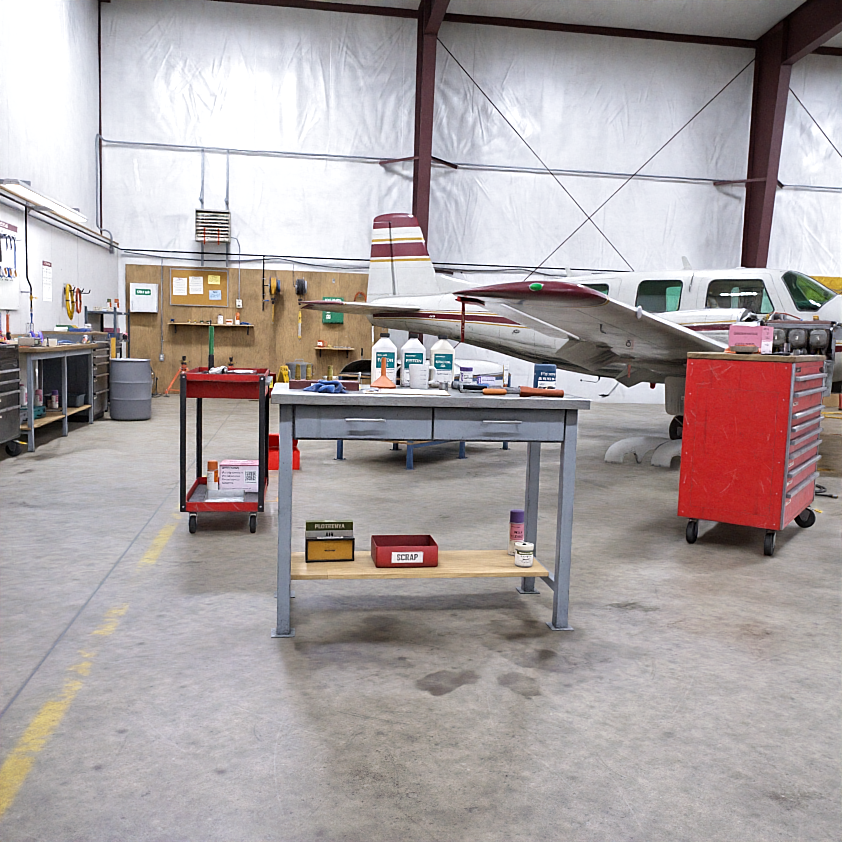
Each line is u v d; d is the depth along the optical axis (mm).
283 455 3092
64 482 6058
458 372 7643
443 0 12070
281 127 13947
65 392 8459
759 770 2274
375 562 3431
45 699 2568
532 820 2005
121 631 3156
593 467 7535
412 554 3442
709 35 14761
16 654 2907
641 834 1962
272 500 5650
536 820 2006
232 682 2733
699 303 9461
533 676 2856
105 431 8995
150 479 6280
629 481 6850
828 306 8803
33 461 6925
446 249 14579
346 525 3582
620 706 2643
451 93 14310
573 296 4862
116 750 2274
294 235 14164
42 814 1968
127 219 13745
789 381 4407
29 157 9990
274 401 3016
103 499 5514
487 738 2407
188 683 2715
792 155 15334
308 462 7318
